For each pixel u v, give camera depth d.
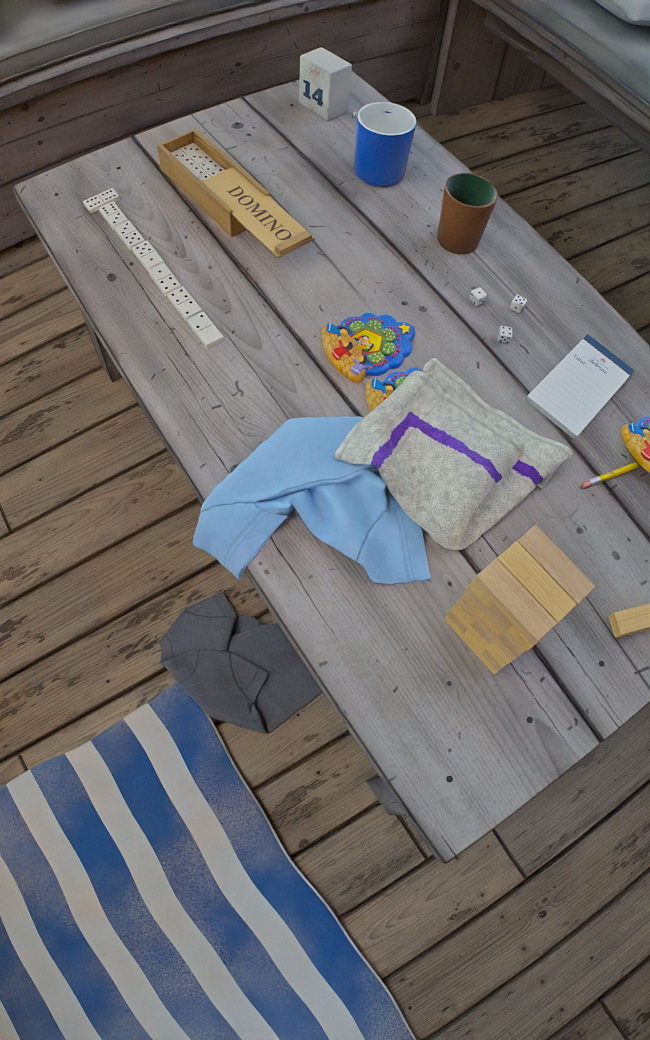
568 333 0.859
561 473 0.775
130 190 0.927
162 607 1.142
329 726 1.080
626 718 0.667
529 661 0.688
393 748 0.648
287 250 0.829
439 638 0.693
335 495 0.727
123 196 0.921
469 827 0.621
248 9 1.223
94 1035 0.862
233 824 1.003
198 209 0.914
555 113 1.749
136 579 1.159
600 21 1.170
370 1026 0.889
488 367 0.828
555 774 0.643
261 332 0.832
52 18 1.082
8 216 1.340
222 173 0.887
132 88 1.247
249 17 1.216
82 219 0.901
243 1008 0.893
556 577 0.581
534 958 0.944
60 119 1.217
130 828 0.991
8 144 1.197
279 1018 0.891
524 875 0.998
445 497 0.707
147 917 0.941
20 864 0.958
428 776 0.639
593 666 0.688
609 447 0.794
